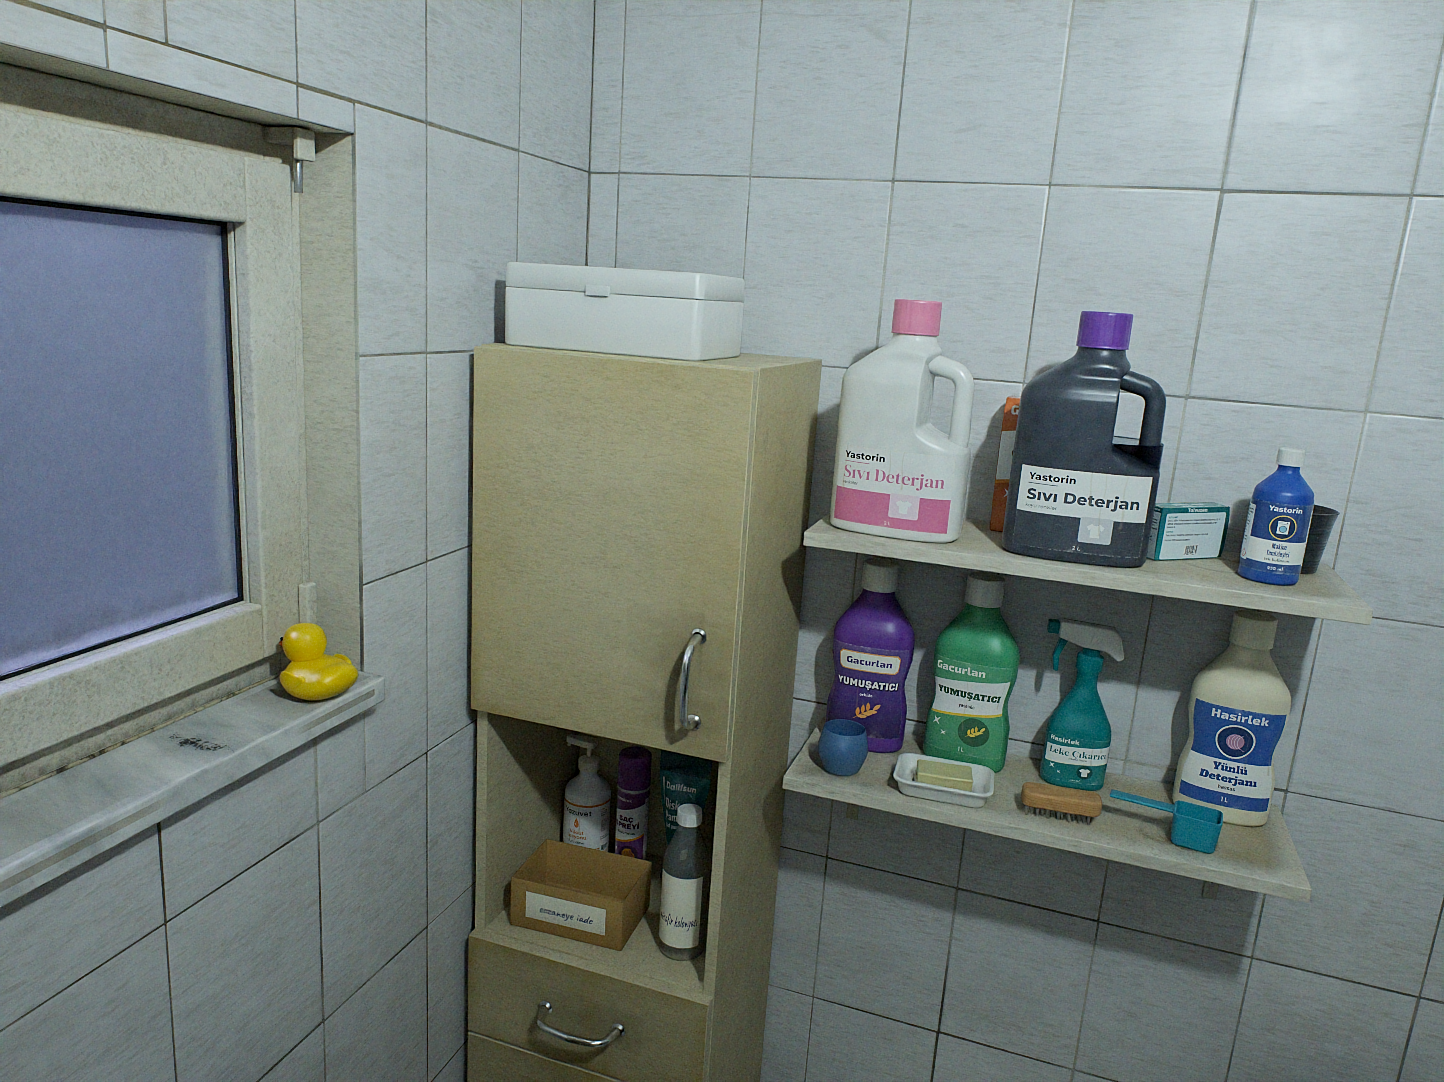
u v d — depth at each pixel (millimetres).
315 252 1065
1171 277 1273
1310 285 1226
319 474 1120
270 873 1051
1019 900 1499
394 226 1098
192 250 950
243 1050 1049
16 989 794
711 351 1228
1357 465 1247
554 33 1353
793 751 1571
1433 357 1200
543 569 1273
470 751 1398
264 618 1062
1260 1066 1431
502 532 1282
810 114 1377
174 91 841
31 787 854
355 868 1188
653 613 1234
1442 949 1323
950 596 1444
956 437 1235
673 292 1179
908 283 1379
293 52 931
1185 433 1303
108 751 923
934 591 1450
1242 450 1286
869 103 1350
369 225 1060
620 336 1212
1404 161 1172
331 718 1063
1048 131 1286
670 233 1474
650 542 1217
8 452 810
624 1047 1378
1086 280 1306
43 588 854
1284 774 1345
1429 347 1199
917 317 1210
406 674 1231
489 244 1275
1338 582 1185
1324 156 1196
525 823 1517
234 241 982
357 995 1226
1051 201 1301
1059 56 1266
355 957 1211
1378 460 1239
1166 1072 1477
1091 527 1174
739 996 1472
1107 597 1374
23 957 796
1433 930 1322
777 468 1278
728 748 1243
